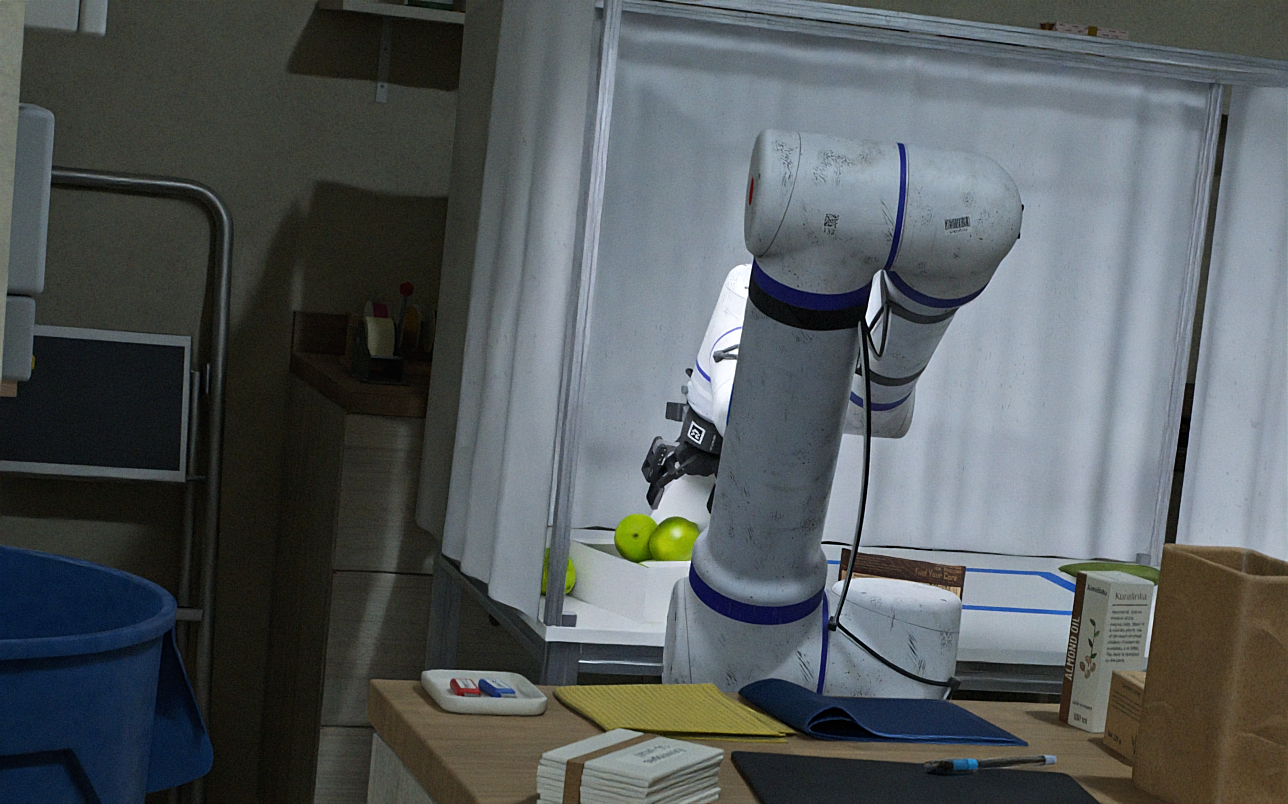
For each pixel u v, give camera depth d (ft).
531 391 12.156
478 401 13.213
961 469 15.397
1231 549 7.277
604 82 11.631
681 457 12.203
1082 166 15.262
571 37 11.805
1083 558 15.662
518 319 12.349
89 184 15.538
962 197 9.680
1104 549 15.800
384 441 14.687
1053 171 15.180
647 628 12.210
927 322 10.449
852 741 7.423
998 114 15.064
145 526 16.076
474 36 13.666
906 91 14.844
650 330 14.685
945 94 14.943
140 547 16.090
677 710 7.460
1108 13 17.440
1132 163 15.327
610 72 11.633
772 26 14.453
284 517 16.085
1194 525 15.396
